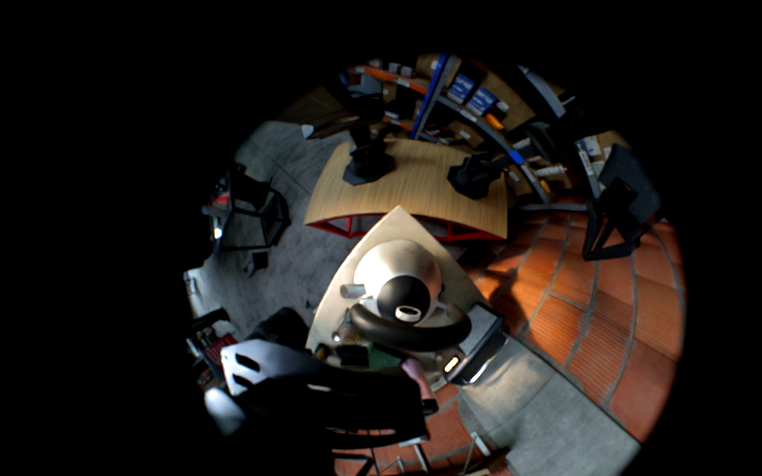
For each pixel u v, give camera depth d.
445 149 0.293
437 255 0.381
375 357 0.353
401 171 0.313
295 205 0.454
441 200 0.412
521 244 0.755
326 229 0.440
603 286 0.181
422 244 0.357
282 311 0.673
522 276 0.615
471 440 0.273
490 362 0.330
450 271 0.410
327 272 0.957
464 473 0.088
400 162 0.288
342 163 0.187
